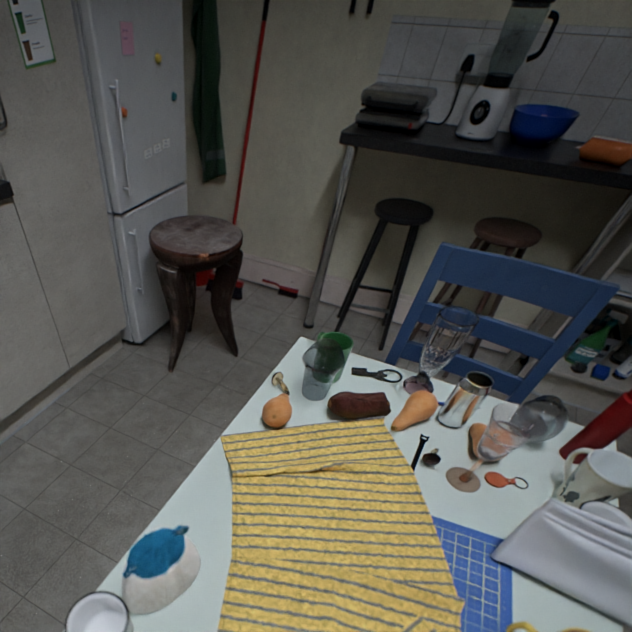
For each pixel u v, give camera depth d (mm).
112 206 1725
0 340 1551
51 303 1684
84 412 1990
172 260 1696
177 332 2024
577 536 583
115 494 1688
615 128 1571
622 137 1578
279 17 1826
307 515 718
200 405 2030
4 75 1181
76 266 1713
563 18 1460
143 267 2010
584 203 1761
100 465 1783
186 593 634
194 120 2198
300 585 635
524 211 1875
